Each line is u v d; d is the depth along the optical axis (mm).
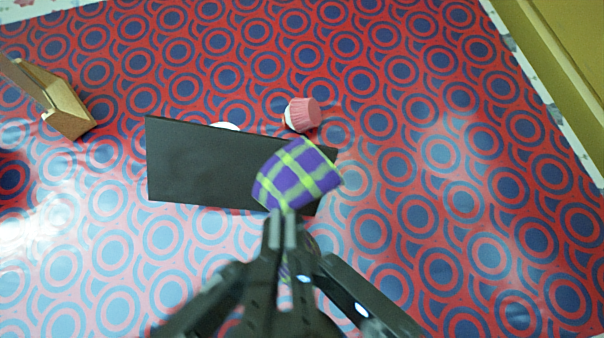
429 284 433
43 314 432
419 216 465
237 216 471
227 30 586
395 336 107
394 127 513
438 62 553
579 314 417
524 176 481
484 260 442
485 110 520
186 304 122
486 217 462
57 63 570
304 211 450
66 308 434
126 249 458
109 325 426
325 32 580
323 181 183
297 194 176
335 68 553
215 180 390
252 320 109
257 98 537
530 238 451
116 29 593
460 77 541
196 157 365
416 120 516
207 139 354
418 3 597
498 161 490
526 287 429
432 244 451
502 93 529
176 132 342
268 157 383
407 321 111
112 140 517
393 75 546
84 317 430
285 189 178
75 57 574
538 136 502
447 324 417
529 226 456
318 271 139
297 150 194
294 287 121
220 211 474
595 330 411
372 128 513
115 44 581
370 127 514
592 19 494
